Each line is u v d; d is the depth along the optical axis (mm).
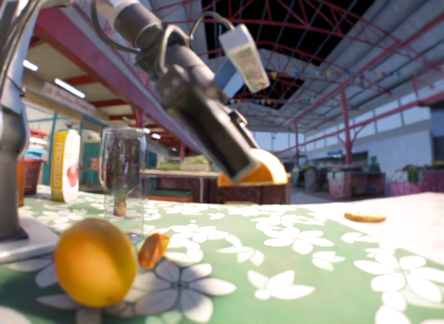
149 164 11143
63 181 387
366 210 300
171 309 106
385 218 270
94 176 7562
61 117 4219
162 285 137
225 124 126
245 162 139
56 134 393
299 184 9401
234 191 3738
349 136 10383
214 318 98
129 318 90
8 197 135
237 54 145
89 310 87
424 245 135
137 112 7123
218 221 365
